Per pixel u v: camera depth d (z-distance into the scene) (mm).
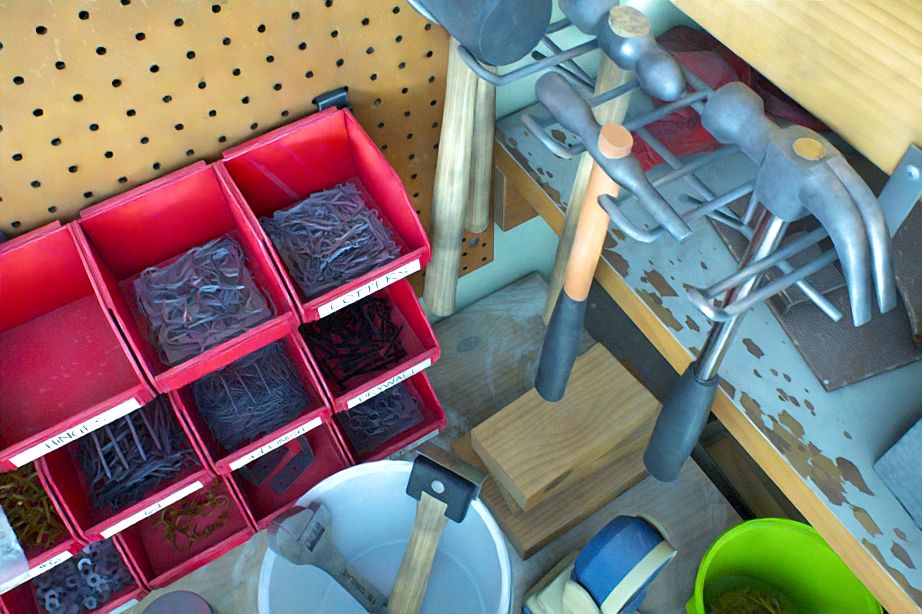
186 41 522
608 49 455
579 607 603
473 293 1002
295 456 835
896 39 346
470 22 428
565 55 473
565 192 723
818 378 607
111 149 550
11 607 704
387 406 843
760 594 775
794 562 756
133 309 601
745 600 774
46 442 508
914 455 522
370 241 614
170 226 602
